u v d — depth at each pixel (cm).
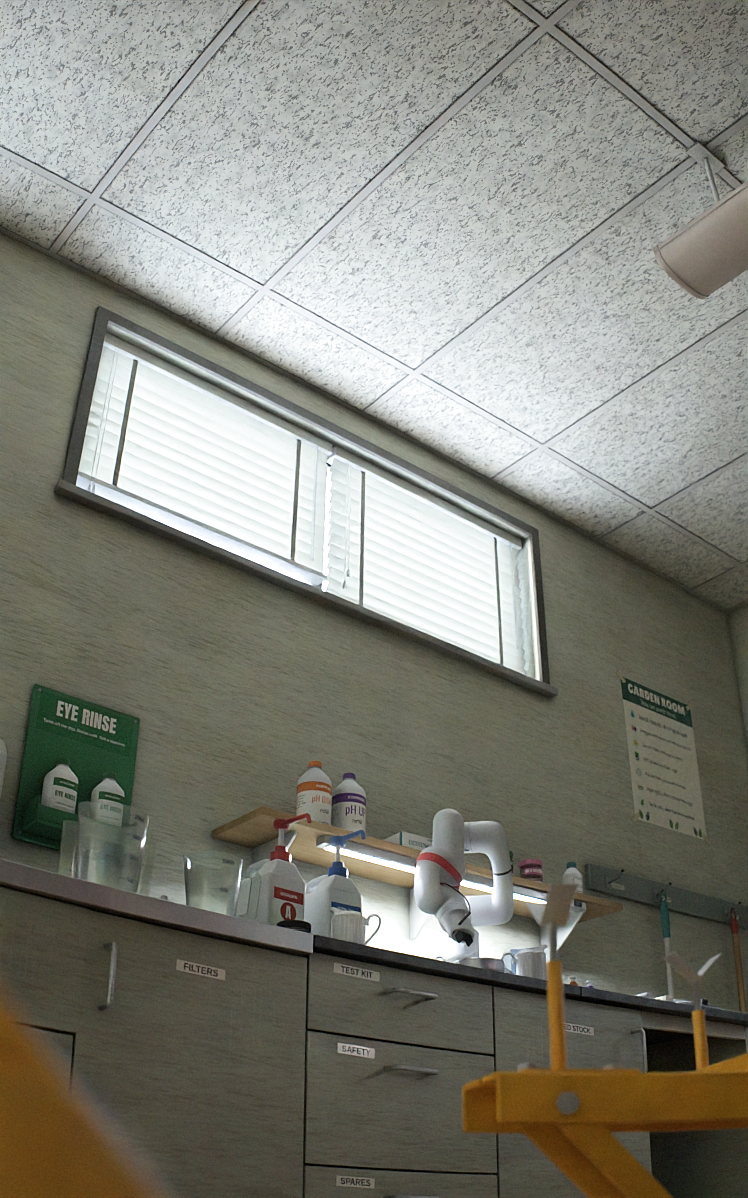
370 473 401.9
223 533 345.7
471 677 387.4
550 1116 108.6
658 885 405.7
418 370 385.0
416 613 391.9
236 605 333.0
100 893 196.4
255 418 376.4
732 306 357.6
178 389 360.2
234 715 316.6
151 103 292.3
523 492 443.9
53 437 313.0
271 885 250.1
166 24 271.3
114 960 190.7
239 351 376.4
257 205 324.3
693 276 293.5
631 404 399.5
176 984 200.7
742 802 467.4
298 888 254.8
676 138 302.7
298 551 365.2
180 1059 194.8
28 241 332.5
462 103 294.0
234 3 266.9
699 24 270.7
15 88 285.4
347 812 309.3
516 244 337.5
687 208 323.9
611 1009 271.7
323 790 304.8
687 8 266.9
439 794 355.7
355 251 340.1
